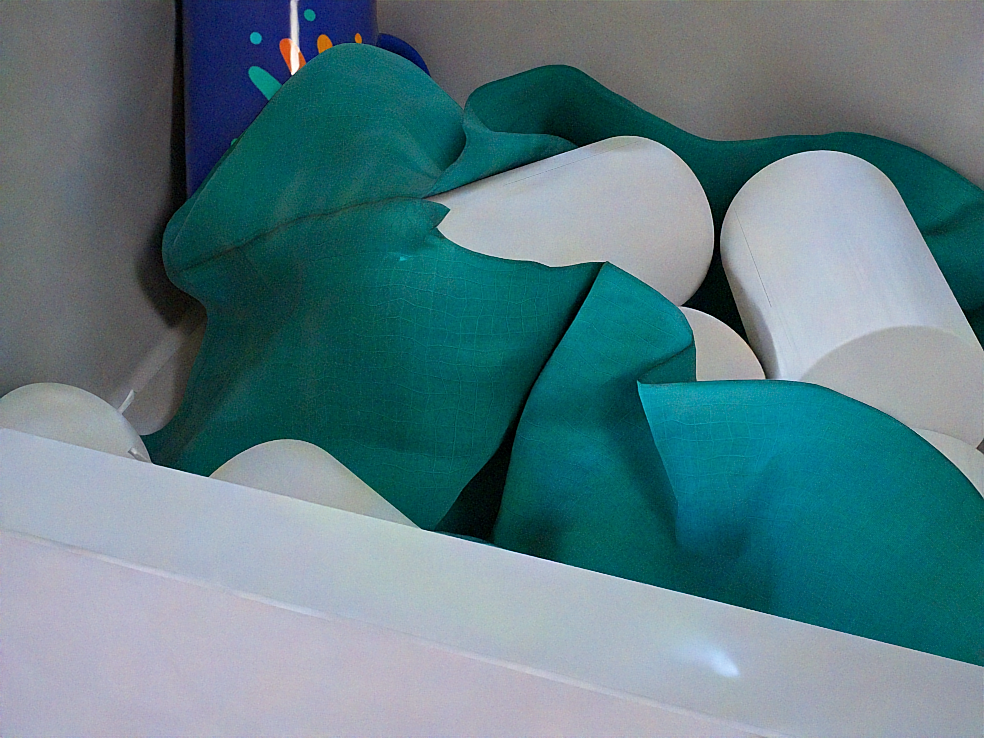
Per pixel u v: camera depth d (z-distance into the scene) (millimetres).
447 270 569
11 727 372
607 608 311
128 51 705
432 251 572
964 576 468
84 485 342
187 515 334
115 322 734
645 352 569
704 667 298
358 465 595
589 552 541
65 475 345
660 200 625
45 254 676
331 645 315
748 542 520
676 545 554
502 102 672
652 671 298
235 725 341
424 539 327
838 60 700
